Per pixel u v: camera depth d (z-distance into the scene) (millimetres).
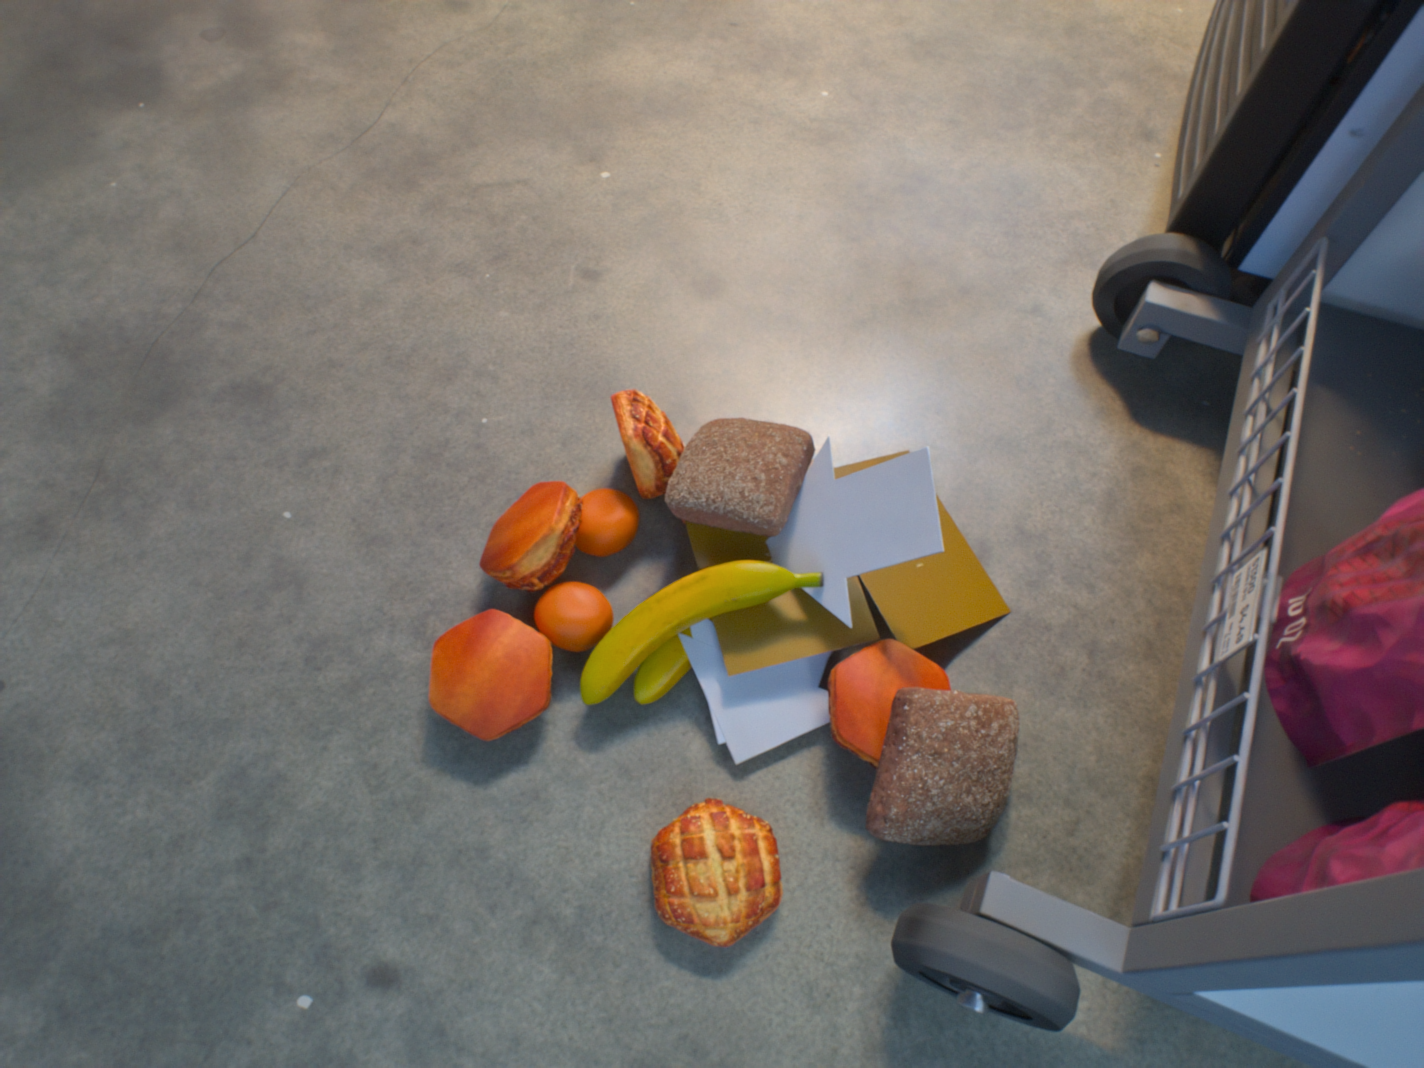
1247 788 460
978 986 445
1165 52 924
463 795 580
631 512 638
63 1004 526
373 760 591
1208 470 689
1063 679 612
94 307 778
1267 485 561
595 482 690
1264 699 482
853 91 901
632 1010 522
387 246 808
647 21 957
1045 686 610
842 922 543
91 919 548
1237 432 589
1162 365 736
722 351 748
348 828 571
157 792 583
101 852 566
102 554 665
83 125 889
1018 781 581
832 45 935
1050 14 956
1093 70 912
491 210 828
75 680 619
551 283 785
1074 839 564
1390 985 307
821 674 596
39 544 669
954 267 789
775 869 529
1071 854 560
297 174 853
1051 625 631
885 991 525
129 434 715
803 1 971
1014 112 883
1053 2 966
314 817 575
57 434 716
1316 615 464
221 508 682
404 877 557
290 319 769
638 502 681
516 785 583
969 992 476
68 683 618
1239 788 409
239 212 830
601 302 774
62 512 682
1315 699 456
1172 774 485
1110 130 870
